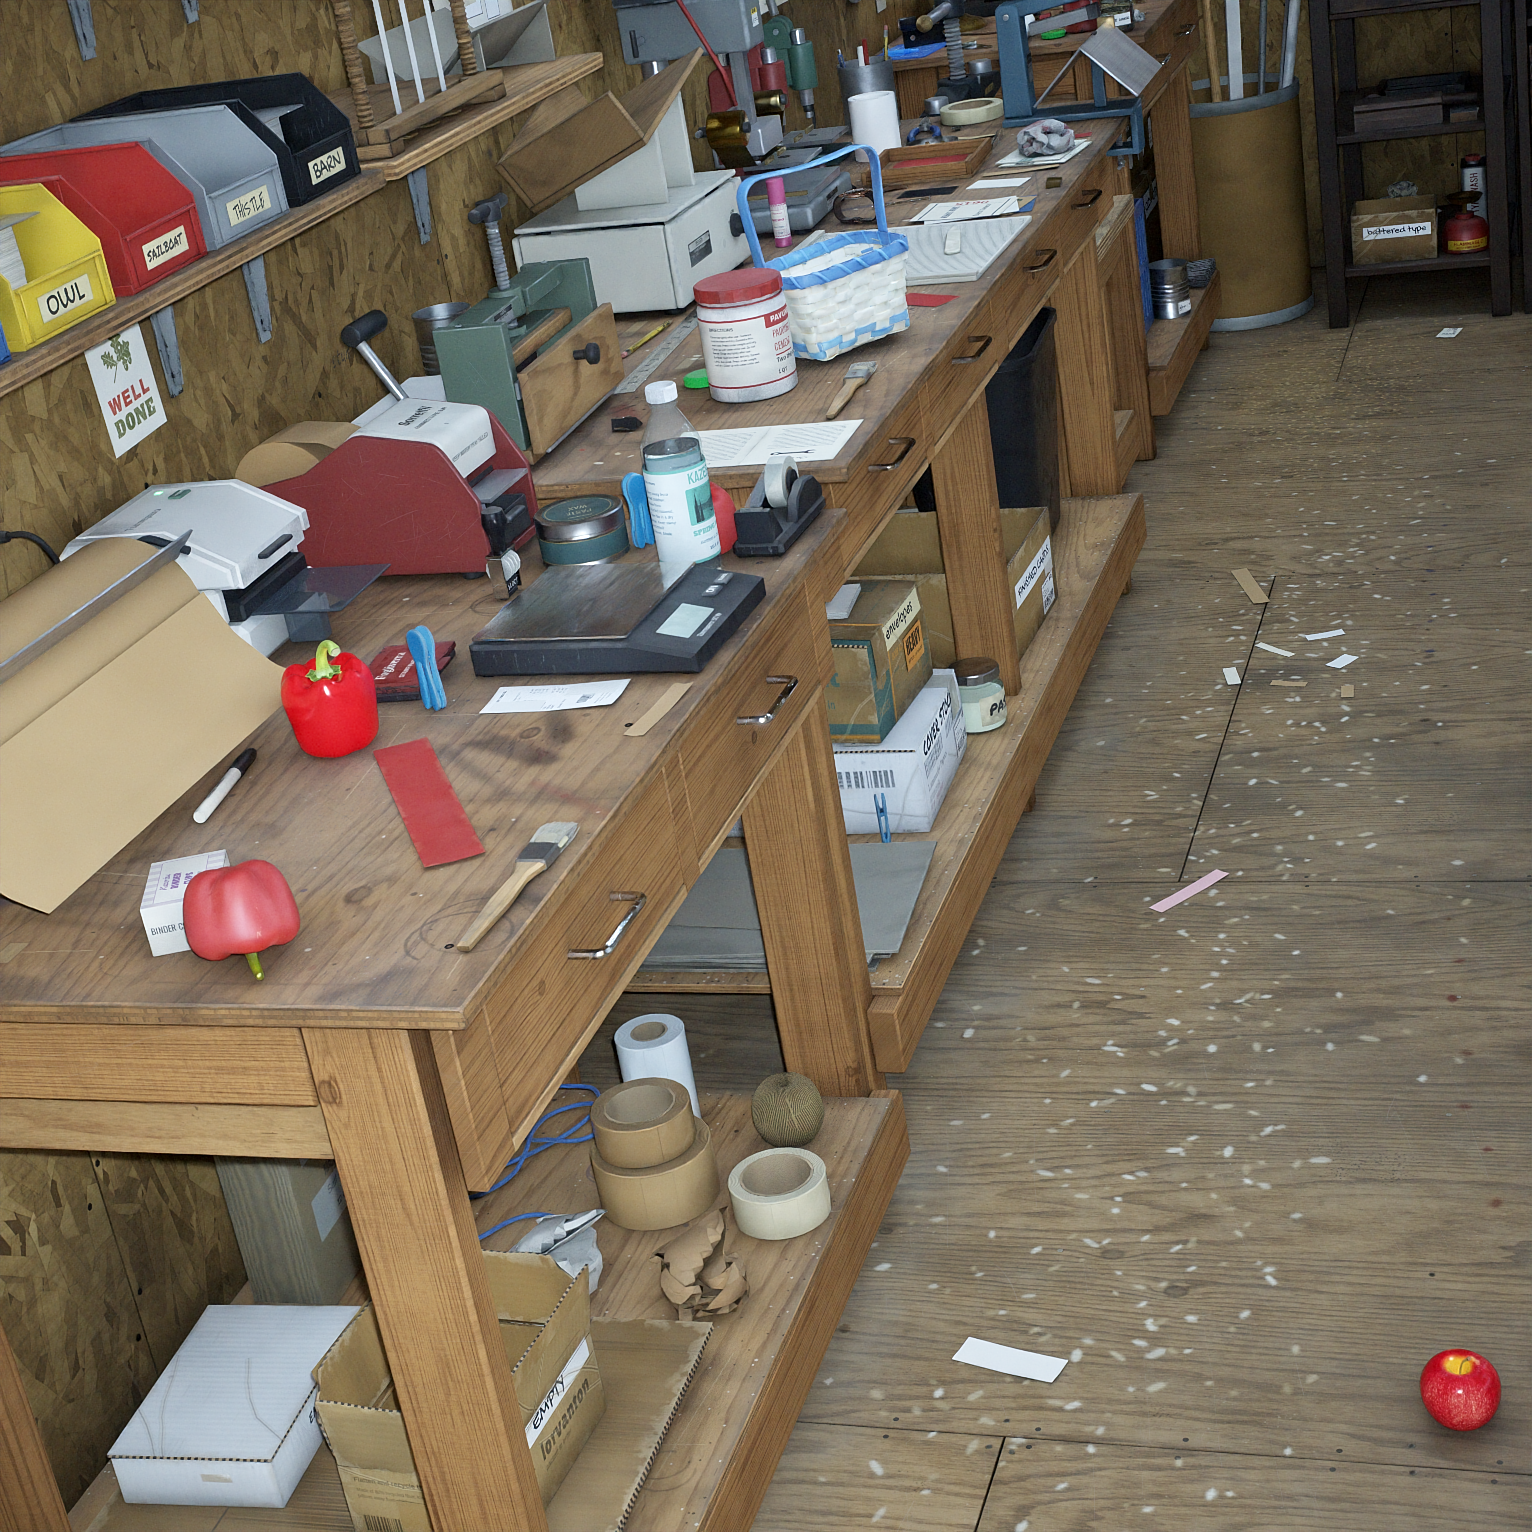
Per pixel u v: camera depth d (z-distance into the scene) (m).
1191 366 5.650
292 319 2.979
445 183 3.372
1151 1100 3.114
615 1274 2.675
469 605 2.581
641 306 3.436
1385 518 4.860
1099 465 4.609
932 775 3.461
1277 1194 2.893
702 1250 2.573
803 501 2.615
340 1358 2.272
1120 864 3.707
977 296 3.264
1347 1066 3.115
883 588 3.547
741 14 3.738
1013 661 3.814
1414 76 6.286
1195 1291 2.752
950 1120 3.144
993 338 3.570
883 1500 2.523
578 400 2.939
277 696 2.281
